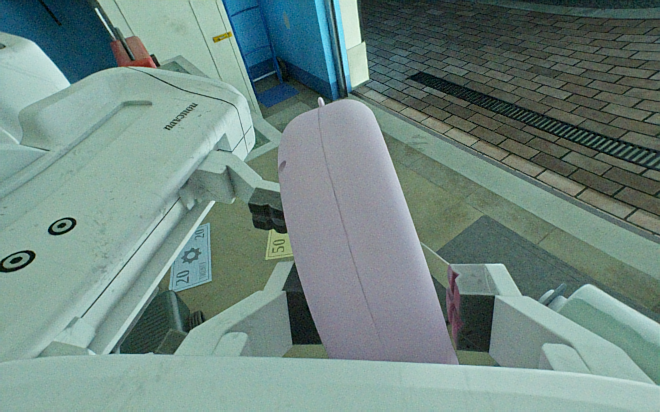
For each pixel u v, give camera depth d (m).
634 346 0.276
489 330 0.095
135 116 0.186
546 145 2.104
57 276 0.123
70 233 0.134
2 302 0.117
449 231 1.767
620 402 0.054
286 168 0.093
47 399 0.061
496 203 1.850
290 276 0.103
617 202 1.746
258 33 3.129
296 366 0.062
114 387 0.061
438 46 3.253
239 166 0.170
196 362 0.065
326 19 2.495
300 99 2.961
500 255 1.623
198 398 0.057
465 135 2.289
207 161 0.172
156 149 0.165
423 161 2.171
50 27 2.415
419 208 1.905
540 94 2.476
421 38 3.434
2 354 0.109
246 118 0.203
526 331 0.084
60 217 0.139
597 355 0.071
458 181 2.004
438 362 0.088
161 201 0.149
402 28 3.677
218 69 2.470
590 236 1.633
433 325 0.085
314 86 3.006
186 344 0.079
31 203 0.147
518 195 1.865
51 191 0.152
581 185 1.853
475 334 0.096
